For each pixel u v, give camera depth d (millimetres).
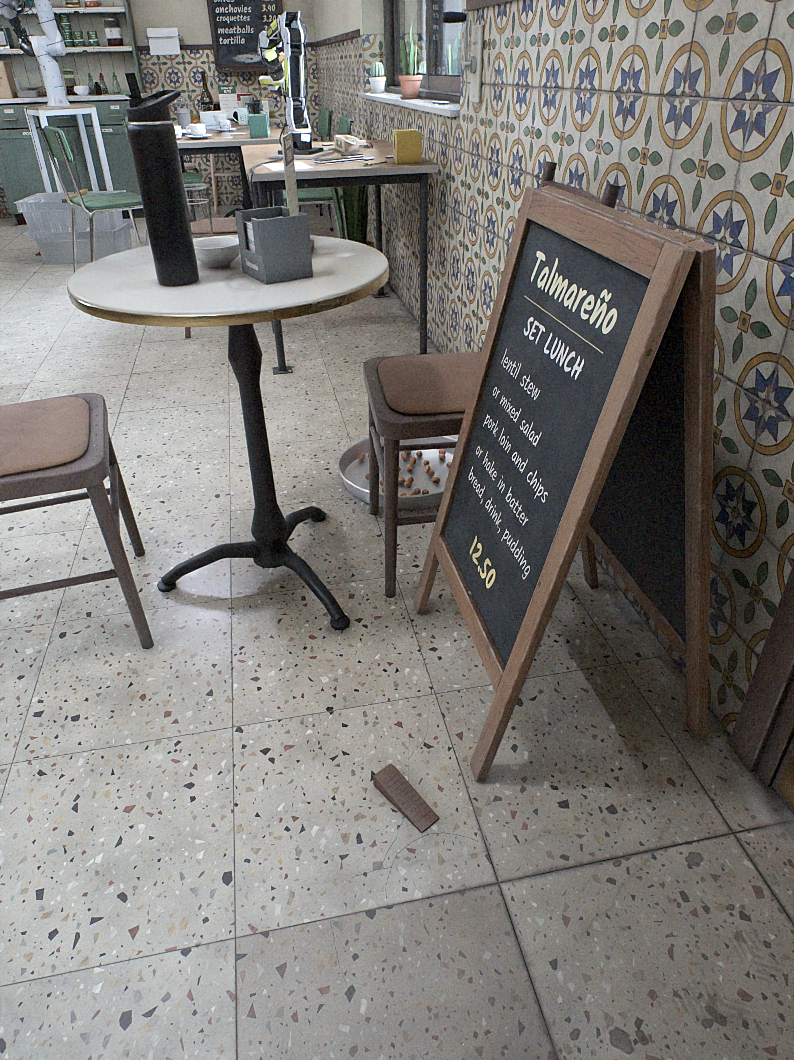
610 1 1396
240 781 1250
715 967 978
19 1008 953
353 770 1265
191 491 2110
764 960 984
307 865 1116
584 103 1551
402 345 3159
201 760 1290
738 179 1102
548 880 1088
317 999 955
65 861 1130
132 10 5583
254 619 1616
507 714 1153
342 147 3018
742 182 1094
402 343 3181
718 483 1250
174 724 1362
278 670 1478
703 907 1048
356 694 1417
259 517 1641
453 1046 906
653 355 848
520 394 1183
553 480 1054
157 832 1170
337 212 3803
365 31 3889
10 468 1277
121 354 3138
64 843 1156
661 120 1280
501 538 1219
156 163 1124
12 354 3170
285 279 1242
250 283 1239
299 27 2666
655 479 1117
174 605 1664
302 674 1467
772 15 991
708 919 1033
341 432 2426
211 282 1250
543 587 1041
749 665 1228
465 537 1381
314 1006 948
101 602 1679
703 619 1122
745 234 1102
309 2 5778
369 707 1388
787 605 1091
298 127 2820
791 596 1080
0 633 1593
